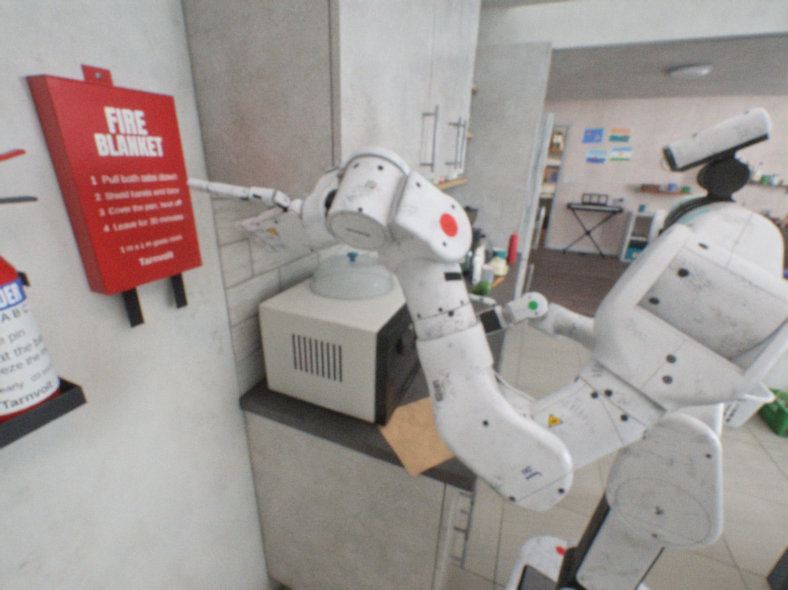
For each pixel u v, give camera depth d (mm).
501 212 2410
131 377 654
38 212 492
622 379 368
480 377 397
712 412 537
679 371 344
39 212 493
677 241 365
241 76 624
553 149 7740
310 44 558
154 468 732
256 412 917
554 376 2637
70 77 499
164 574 803
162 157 595
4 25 432
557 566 1058
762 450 2012
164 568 800
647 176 5544
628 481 608
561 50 2216
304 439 892
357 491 879
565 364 2796
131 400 662
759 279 343
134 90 538
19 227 476
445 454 769
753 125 439
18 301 420
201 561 906
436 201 399
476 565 1404
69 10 486
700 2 1865
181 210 643
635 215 5451
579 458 378
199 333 780
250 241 867
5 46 436
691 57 3136
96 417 609
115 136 525
